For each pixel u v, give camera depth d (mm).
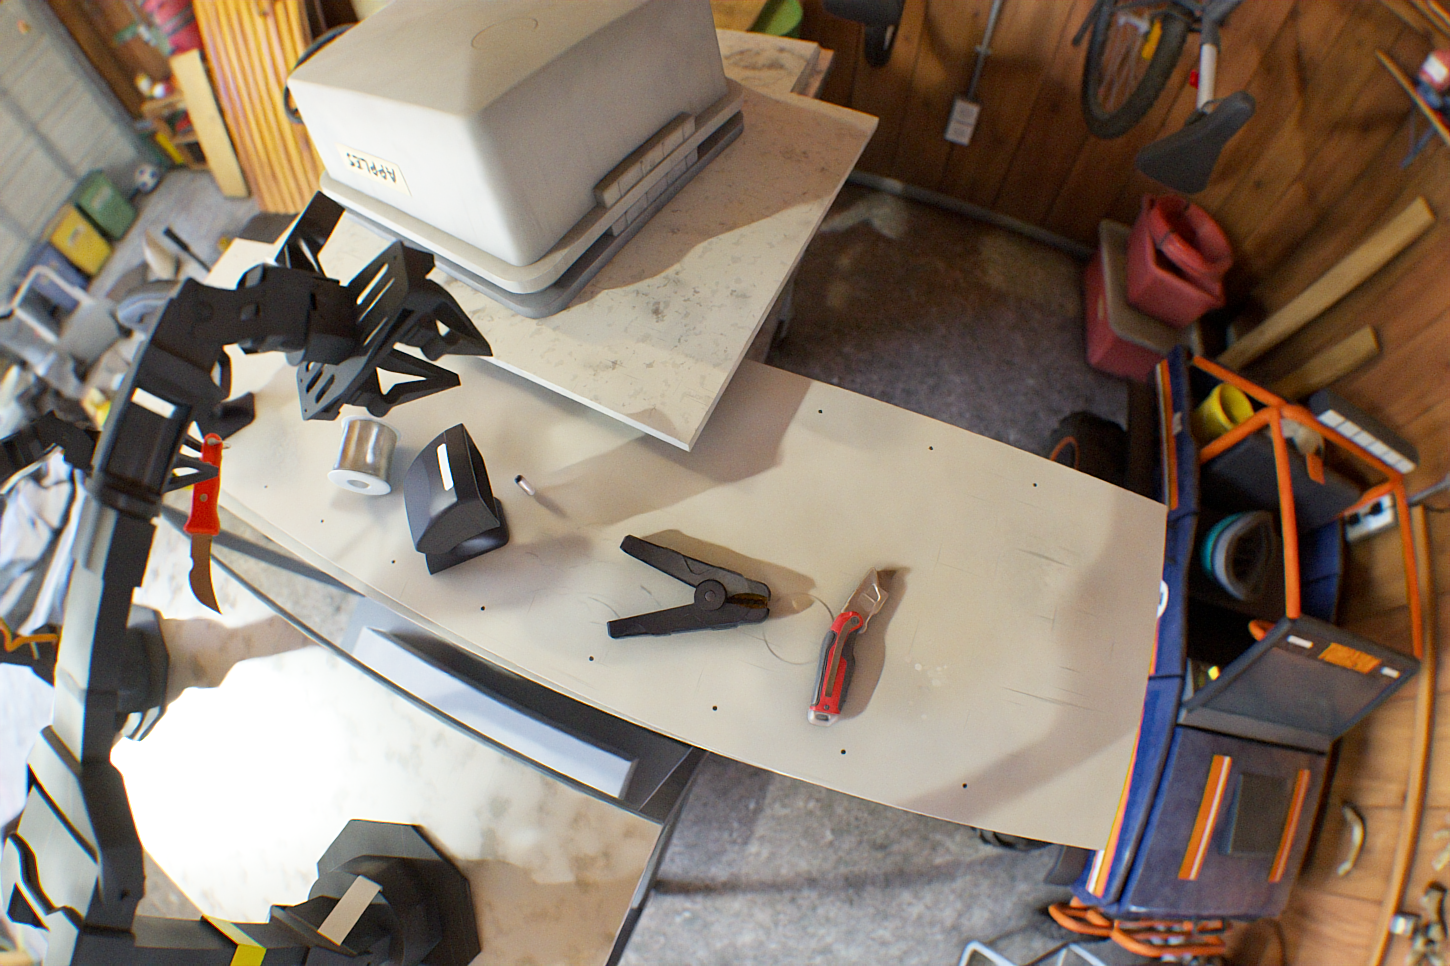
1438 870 344
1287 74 908
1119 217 1741
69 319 2362
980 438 598
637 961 1188
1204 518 1064
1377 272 945
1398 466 650
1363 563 918
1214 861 676
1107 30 1054
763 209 665
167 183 2797
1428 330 741
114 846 132
